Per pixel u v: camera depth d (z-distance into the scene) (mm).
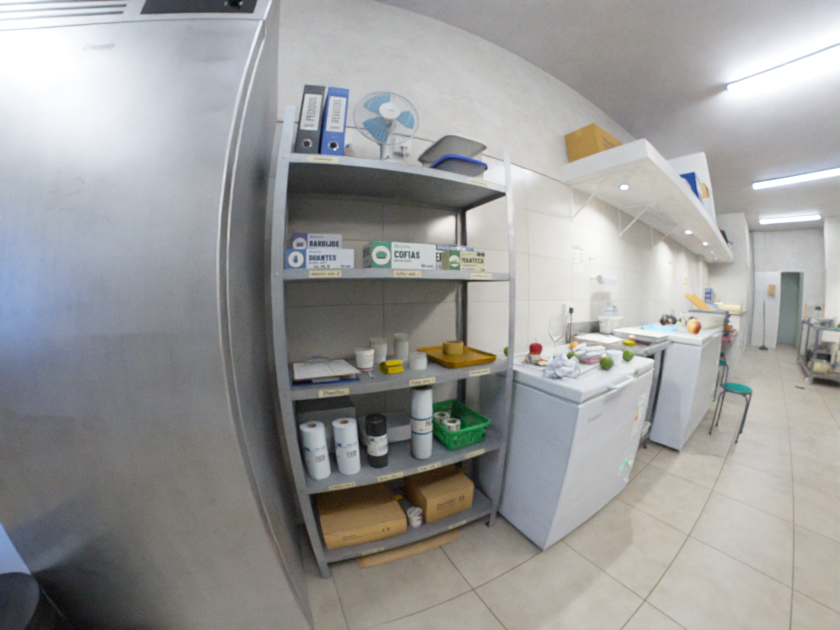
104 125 251
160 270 347
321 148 803
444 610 735
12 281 201
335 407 1064
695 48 889
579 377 1020
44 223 224
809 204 1986
